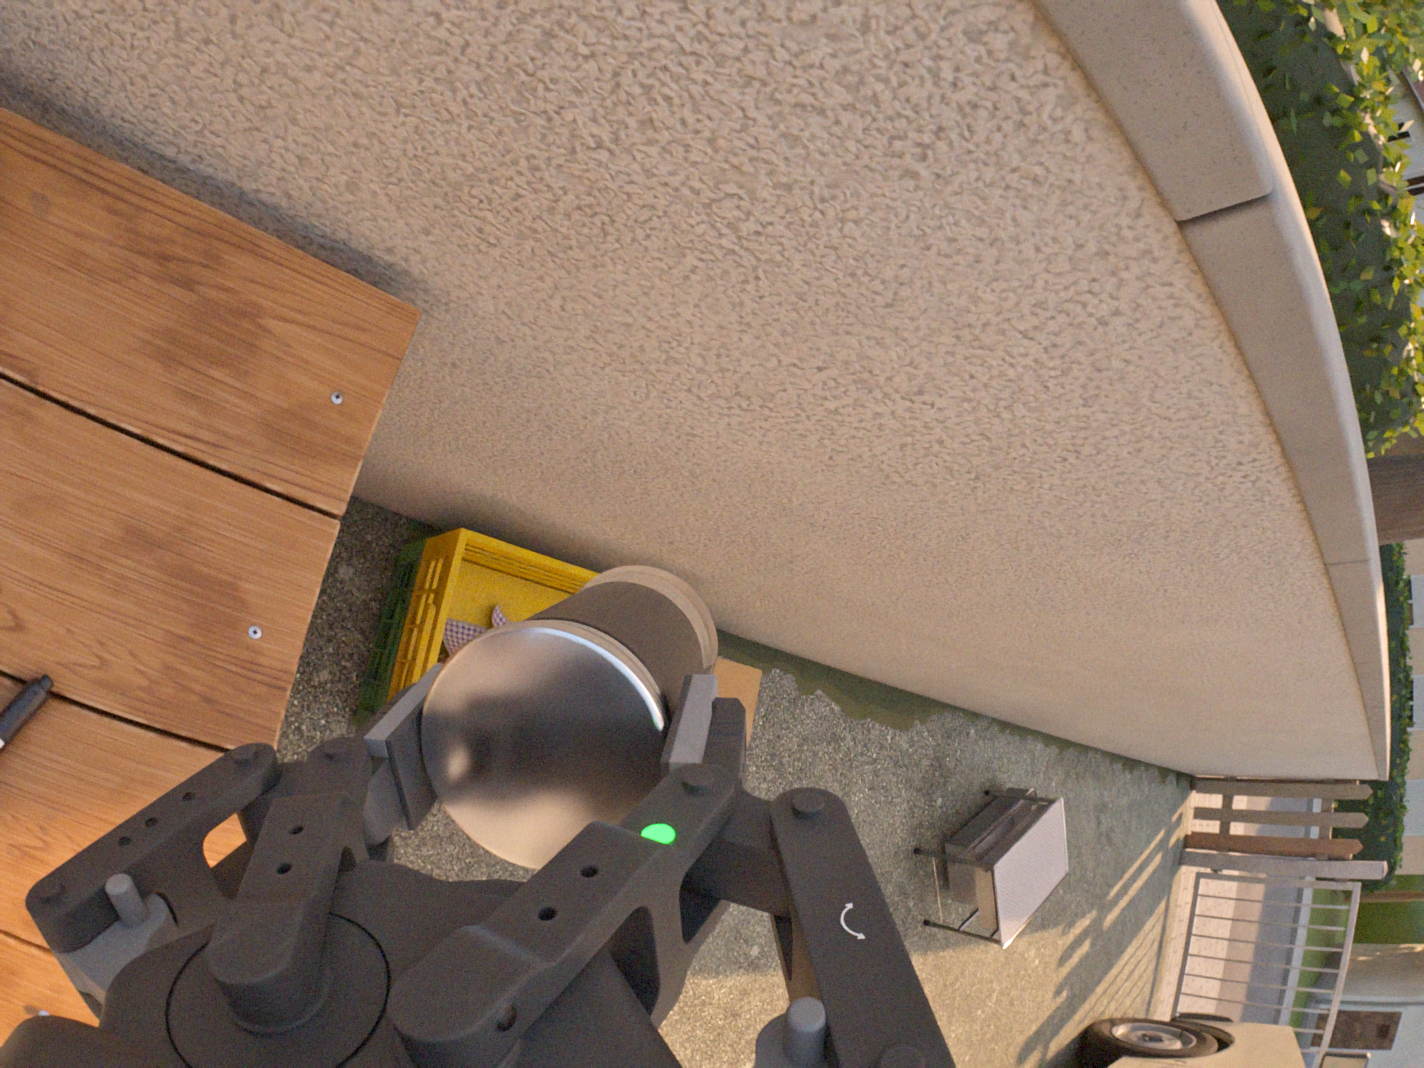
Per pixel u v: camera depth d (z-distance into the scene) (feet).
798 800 0.354
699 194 1.104
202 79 0.921
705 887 0.372
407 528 3.719
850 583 3.183
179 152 1.107
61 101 0.925
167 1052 0.178
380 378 1.386
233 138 1.070
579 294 1.443
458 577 3.293
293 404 1.262
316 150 1.098
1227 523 1.807
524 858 0.447
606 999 0.243
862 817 5.816
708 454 2.122
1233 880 10.767
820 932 0.272
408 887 0.295
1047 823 6.260
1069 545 2.225
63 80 0.870
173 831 0.302
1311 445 1.295
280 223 1.325
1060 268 1.081
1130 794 9.924
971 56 0.761
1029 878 5.969
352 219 1.291
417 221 1.276
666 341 1.563
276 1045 0.198
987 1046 6.841
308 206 1.261
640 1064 0.214
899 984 0.243
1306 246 1.142
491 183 1.148
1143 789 10.335
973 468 1.852
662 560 3.457
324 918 0.261
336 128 1.041
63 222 0.951
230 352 1.183
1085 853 8.702
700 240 1.215
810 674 5.588
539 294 1.467
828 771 5.609
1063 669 4.181
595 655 0.440
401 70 0.913
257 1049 0.194
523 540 3.664
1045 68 0.748
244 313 1.205
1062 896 8.183
